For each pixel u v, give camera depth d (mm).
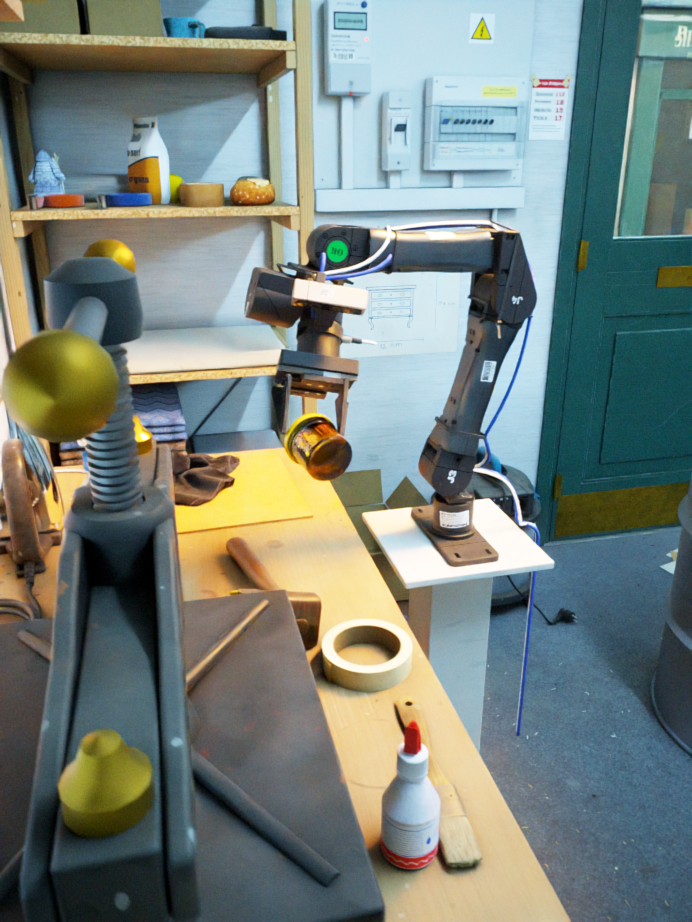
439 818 651
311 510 1244
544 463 2781
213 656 643
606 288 2603
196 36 1936
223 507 1245
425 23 2157
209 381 2401
